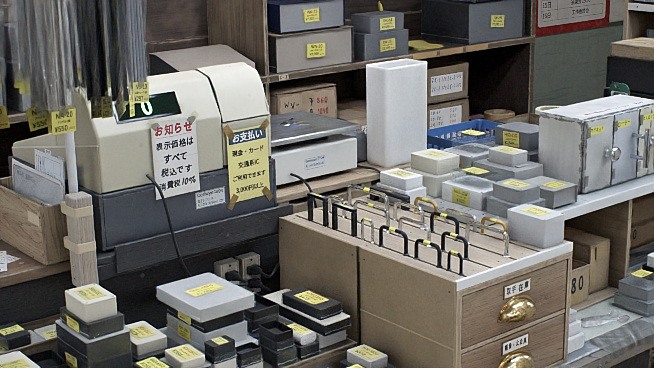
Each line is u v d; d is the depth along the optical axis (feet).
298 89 10.760
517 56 12.939
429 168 7.838
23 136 10.067
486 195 7.431
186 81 6.956
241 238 7.200
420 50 11.790
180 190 6.904
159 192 6.683
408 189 7.586
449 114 12.128
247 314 6.727
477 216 7.149
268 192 7.364
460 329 6.219
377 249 6.692
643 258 8.685
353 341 6.867
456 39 12.252
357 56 11.284
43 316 6.678
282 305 7.006
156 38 10.766
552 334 6.806
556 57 14.836
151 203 6.793
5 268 6.552
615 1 15.439
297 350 6.620
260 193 7.322
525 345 6.643
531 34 12.720
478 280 6.236
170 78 6.946
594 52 15.355
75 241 6.432
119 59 5.319
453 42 12.297
